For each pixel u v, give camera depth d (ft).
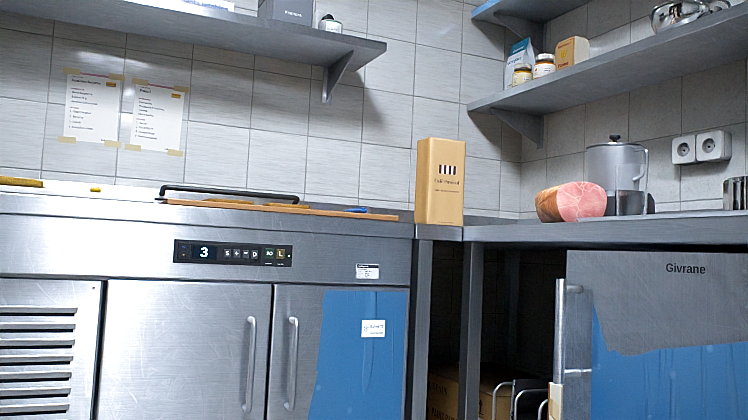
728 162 5.651
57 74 6.202
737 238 3.049
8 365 4.023
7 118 6.008
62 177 6.174
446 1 8.078
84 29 6.321
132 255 4.272
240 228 4.582
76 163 6.231
